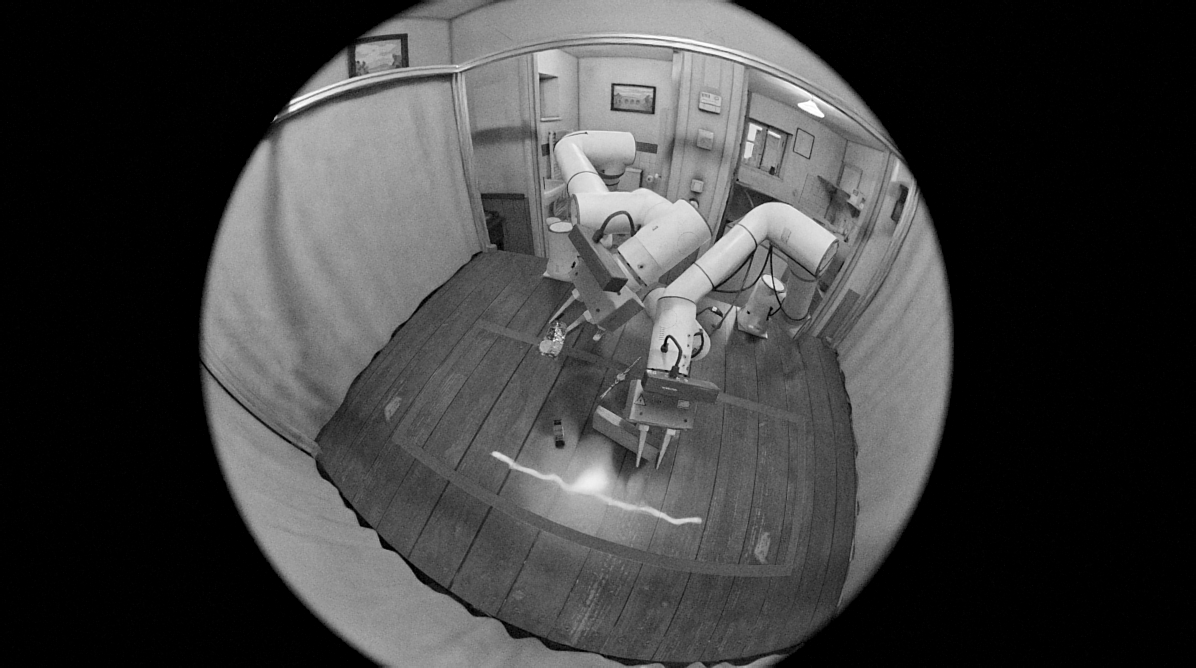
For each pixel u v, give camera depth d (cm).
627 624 33.0
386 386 74.3
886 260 43.1
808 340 87.0
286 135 17.4
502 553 45.4
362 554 28.6
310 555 15.0
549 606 36.9
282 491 22.4
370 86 32.6
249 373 30.2
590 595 39.0
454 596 48.9
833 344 81.1
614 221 40.3
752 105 200.3
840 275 106.8
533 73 90.7
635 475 58.6
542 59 148.9
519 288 106.2
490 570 42.2
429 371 78.9
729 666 15.8
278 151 18.3
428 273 101.6
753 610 28.6
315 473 47.1
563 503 54.3
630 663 31.8
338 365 67.2
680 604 35.1
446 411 69.7
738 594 33.5
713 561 41.5
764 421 65.3
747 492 52.1
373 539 39.7
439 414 68.9
